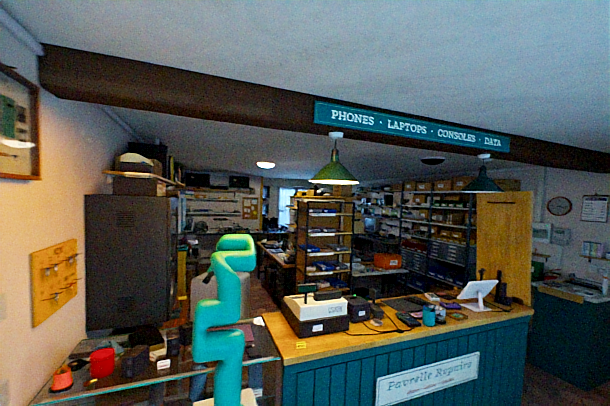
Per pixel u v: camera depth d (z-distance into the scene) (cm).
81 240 147.8
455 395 189.3
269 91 140.2
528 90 133.1
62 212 127.2
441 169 455.1
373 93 144.6
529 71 114.4
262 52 107.6
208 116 139.8
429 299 226.6
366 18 85.2
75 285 137.8
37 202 107.7
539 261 363.6
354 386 156.0
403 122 172.0
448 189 458.5
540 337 292.3
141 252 161.9
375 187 663.3
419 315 192.7
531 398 245.9
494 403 206.8
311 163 442.1
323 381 147.9
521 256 220.4
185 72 125.1
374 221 686.7
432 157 332.2
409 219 545.1
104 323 157.4
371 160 384.4
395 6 79.4
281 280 398.3
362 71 120.4
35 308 104.7
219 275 96.0
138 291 162.8
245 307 302.2
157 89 121.4
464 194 466.2
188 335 144.2
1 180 88.1
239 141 285.5
